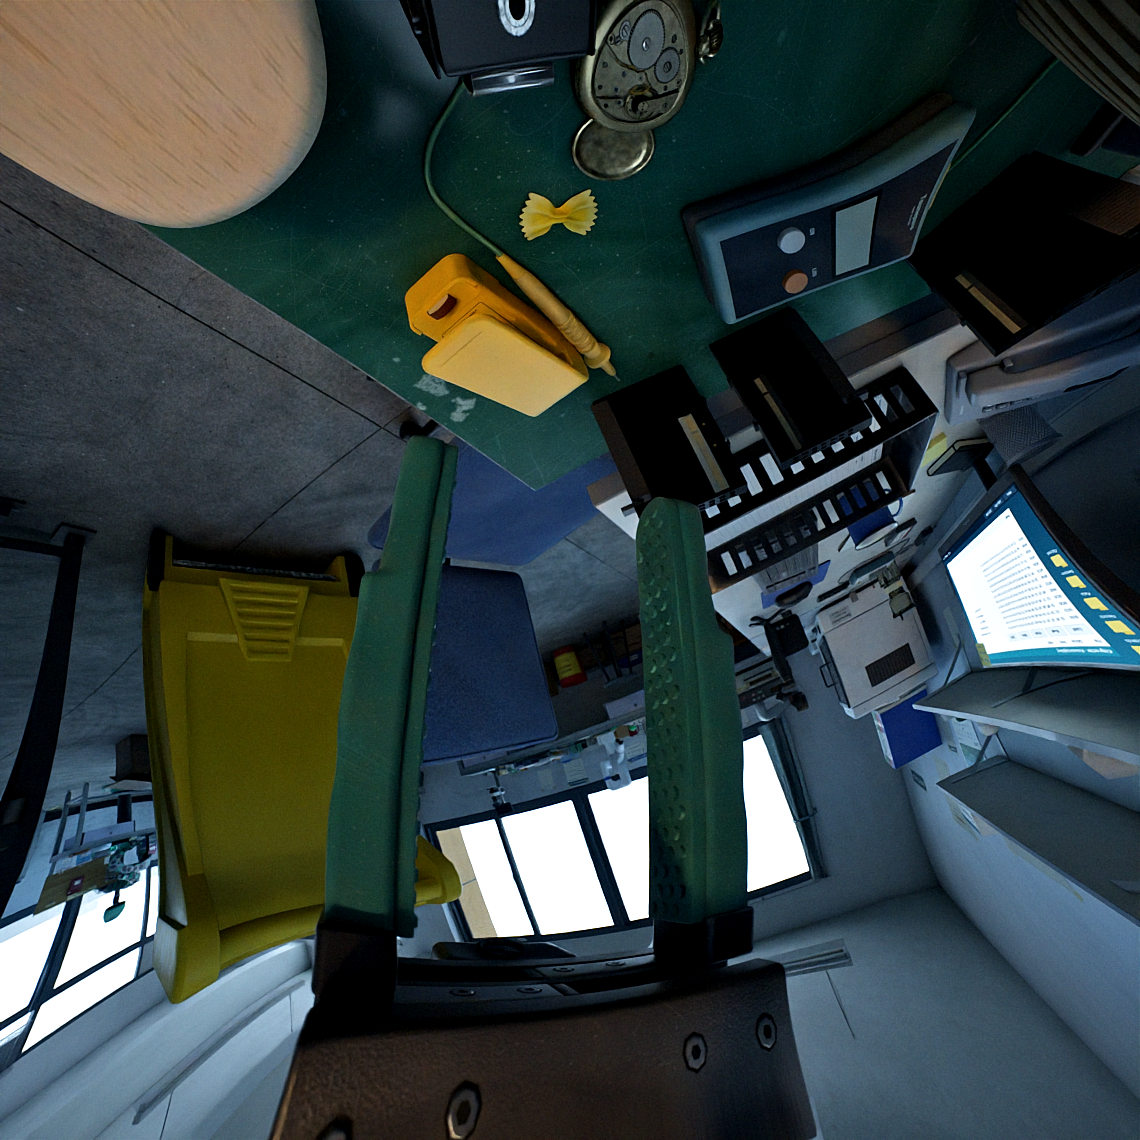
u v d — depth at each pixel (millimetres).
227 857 1041
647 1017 58
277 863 1136
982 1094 1839
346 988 54
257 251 173
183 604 1305
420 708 83
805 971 2265
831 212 200
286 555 1805
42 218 608
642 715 3808
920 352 415
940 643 1650
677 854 89
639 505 324
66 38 82
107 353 797
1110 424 542
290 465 1392
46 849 5624
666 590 119
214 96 89
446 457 109
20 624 1497
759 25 145
